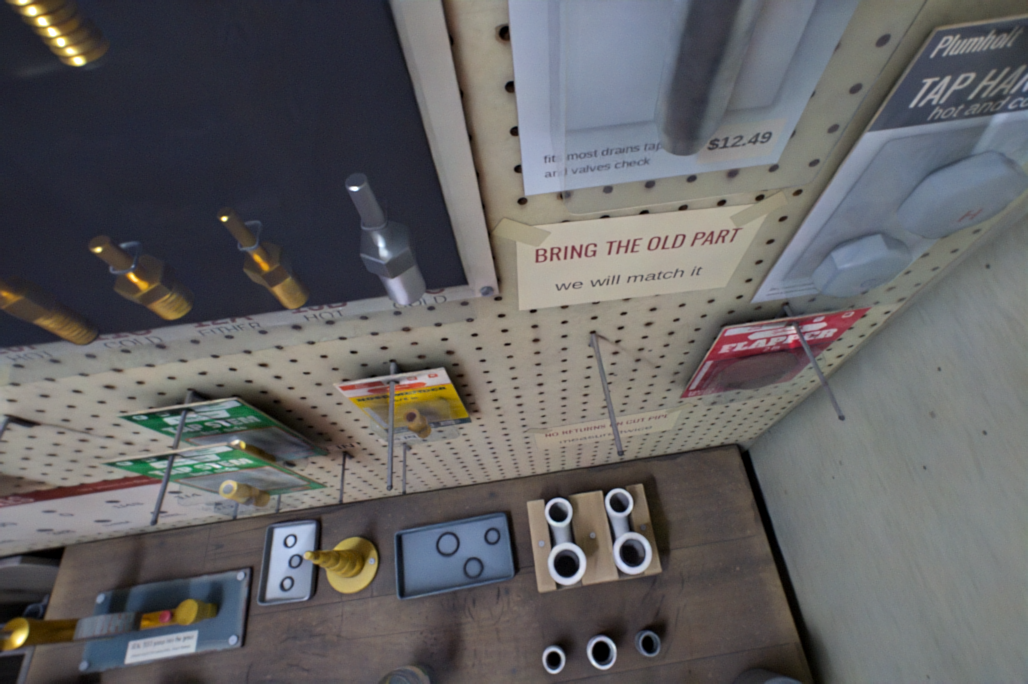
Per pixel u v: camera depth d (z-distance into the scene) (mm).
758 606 861
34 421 463
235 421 476
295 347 414
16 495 623
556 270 371
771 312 481
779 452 930
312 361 438
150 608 884
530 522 868
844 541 759
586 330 459
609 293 409
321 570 913
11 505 653
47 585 1089
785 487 924
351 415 554
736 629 847
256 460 458
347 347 426
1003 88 266
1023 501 467
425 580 897
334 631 868
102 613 884
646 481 965
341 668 842
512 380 532
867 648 739
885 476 648
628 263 377
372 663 844
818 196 340
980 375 492
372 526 945
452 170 270
